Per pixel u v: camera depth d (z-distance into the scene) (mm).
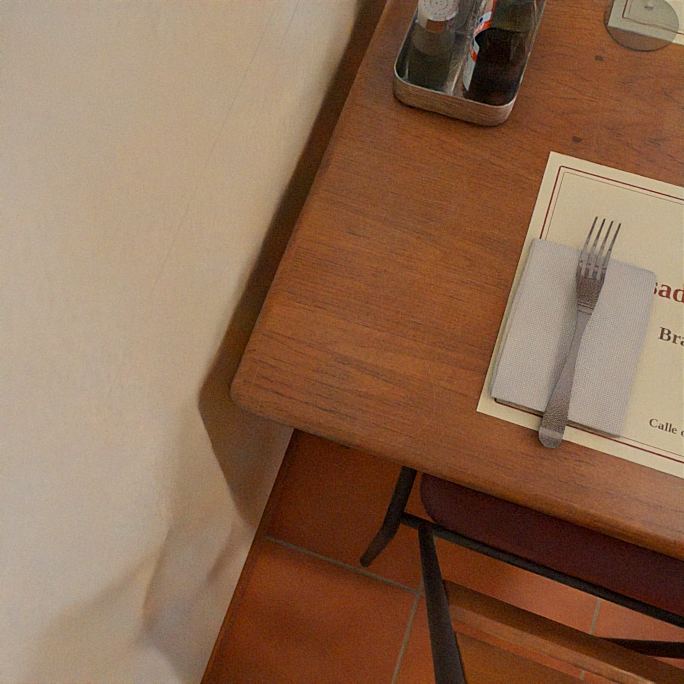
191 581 724
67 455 336
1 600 317
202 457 600
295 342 501
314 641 1114
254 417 775
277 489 1124
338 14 572
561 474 468
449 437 477
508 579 1141
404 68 573
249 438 786
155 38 291
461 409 484
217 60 361
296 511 1182
